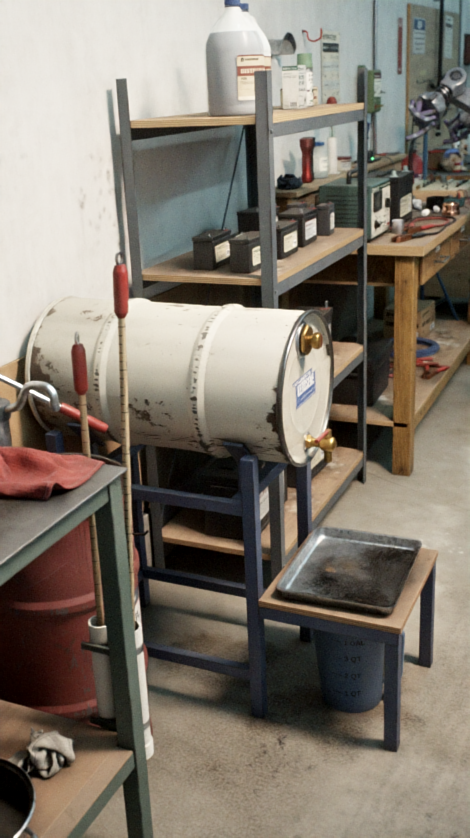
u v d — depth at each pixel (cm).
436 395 404.9
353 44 443.0
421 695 232.8
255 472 206.7
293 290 398.1
